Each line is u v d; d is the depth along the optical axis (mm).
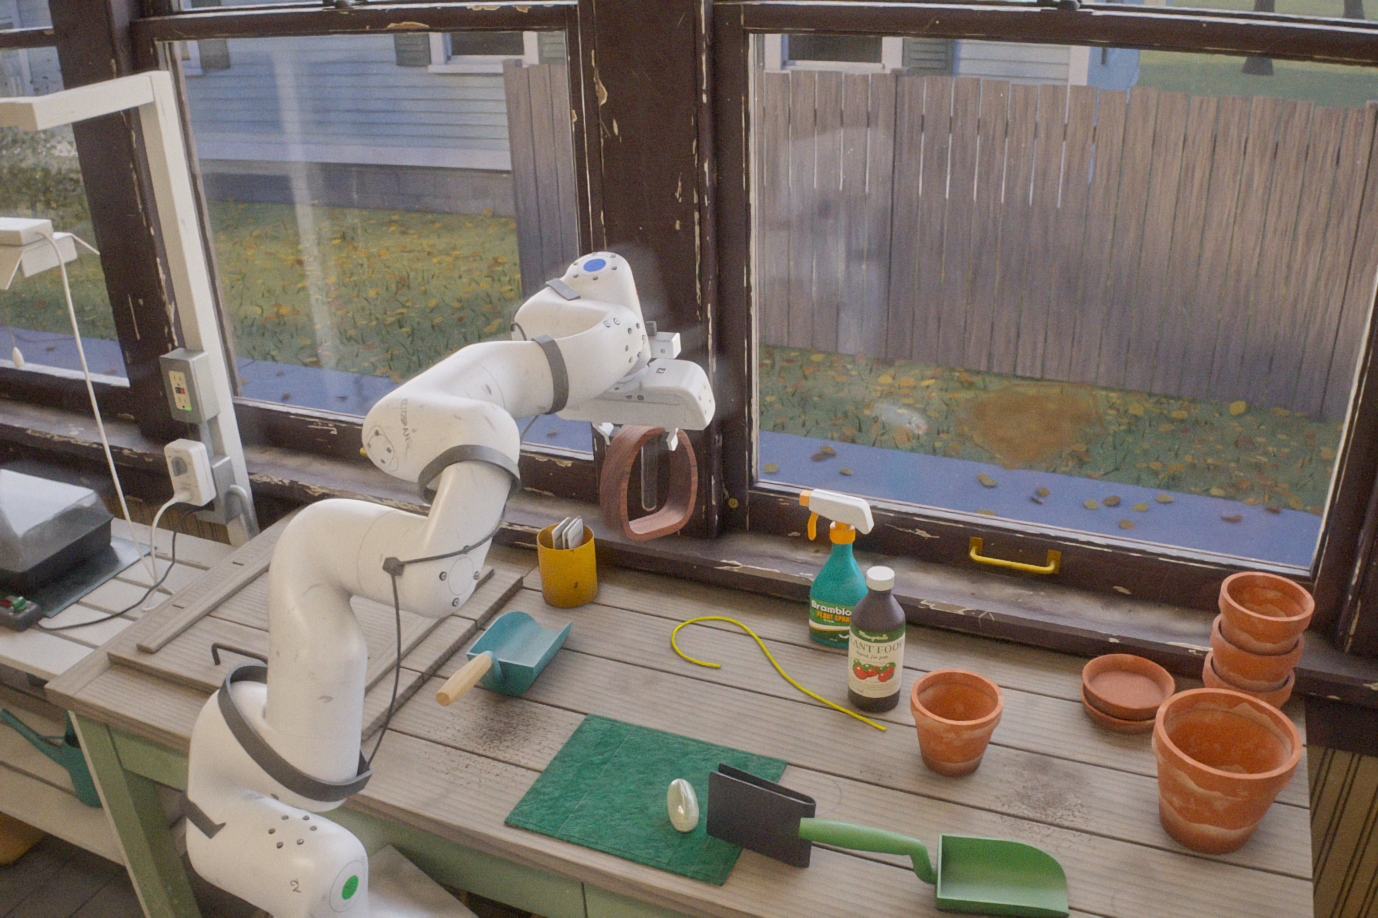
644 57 1478
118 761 1624
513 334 1255
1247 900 1178
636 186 1564
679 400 1371
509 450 1031
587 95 1536
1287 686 1350
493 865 1378
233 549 2025
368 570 990
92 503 2346
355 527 1005
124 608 1857
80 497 2354
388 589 986
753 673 1572
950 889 1212
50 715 2241
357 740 1014
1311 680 1433
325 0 1681
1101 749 1408
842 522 1541
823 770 1394
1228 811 1188
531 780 1388
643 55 1477
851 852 1271
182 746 1482
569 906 1357
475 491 997
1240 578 1378
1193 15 1297
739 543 1764
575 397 1174
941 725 1323
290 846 996
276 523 1981
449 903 1339
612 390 1376
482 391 1090
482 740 1457
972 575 1665
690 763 1403
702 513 1758
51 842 2466
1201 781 1177
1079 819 1301
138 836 1696
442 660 1599
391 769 1409
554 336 1227
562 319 1224
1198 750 1305
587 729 1465
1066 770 1376
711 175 1537
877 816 1320
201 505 1899
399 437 1020
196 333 1845
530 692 1544
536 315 1237
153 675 1588
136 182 1913
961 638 1630
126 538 2069
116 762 1623
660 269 1605
